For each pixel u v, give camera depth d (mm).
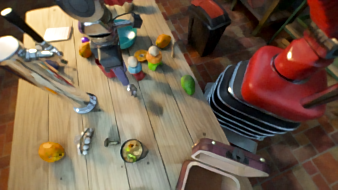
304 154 1227
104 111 602
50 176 497
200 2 1346
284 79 571
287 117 581
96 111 602
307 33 468
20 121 583
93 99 619
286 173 1164
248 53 1719
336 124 1341
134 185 486
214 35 1390
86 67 701
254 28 1908
